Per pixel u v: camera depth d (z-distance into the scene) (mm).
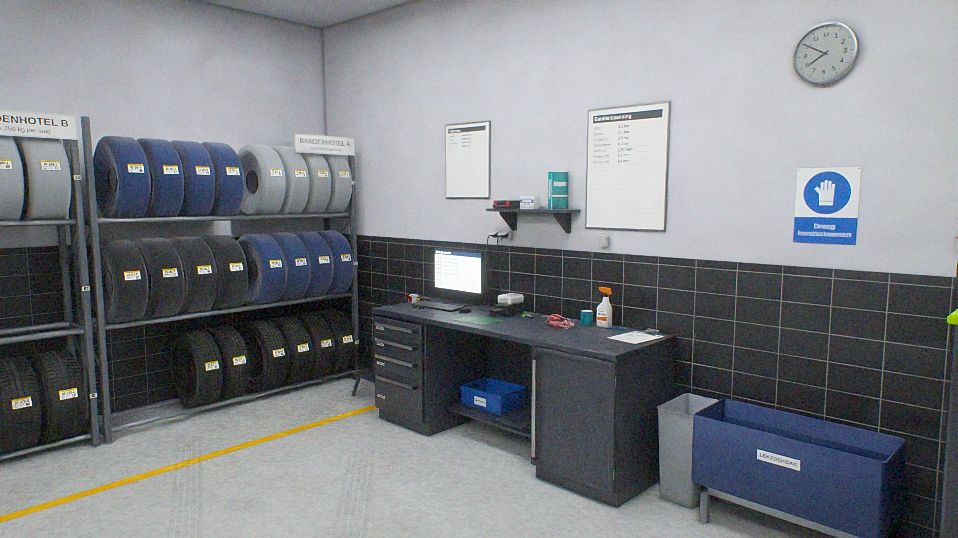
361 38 6037
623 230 4318
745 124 3723
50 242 4939
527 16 4710
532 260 4861
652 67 4080
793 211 3587
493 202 4828
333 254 5969
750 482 3353
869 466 2976
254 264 5655
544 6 4601
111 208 4811
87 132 4487
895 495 3104
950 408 2210
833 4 3379
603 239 4374
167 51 5425
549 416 3964
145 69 5315
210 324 5857
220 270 5200
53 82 4876
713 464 3480
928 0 3115
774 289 3683
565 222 4583
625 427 3735
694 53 3891
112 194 4865
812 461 3139
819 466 3120
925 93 3149
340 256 5974
